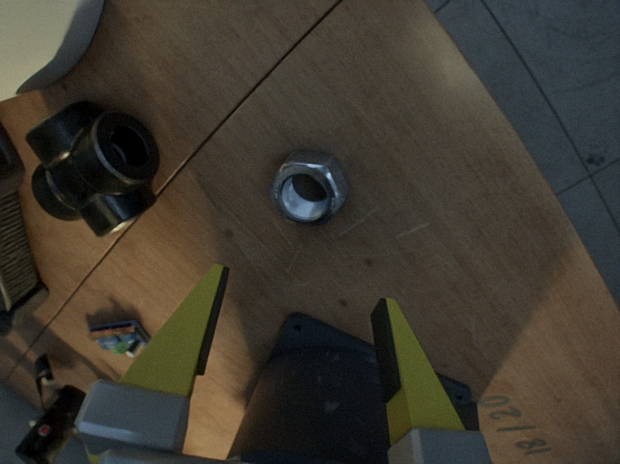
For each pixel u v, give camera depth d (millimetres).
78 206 176
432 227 178
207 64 162
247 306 238
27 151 214
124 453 58
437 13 839
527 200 160
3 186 208
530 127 920
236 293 234
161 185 203
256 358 264
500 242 174
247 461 192
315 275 211
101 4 154
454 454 83
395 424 97
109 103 183
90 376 348
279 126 169
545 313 188
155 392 77
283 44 150
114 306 274
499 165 155
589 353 195
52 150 160
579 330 188
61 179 169
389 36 140
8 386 440
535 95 878
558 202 157
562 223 161
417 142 159
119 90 178
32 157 216
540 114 897
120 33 162
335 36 144
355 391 203
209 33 154
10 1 109
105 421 69
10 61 129
